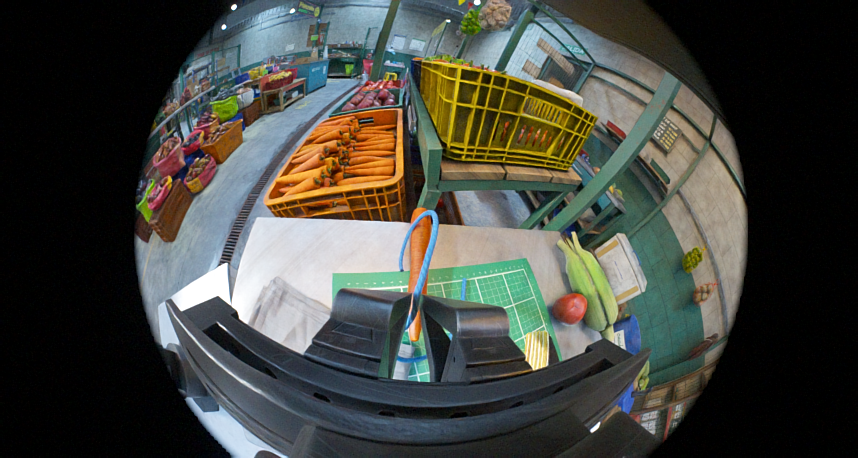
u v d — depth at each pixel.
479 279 0.227
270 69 1.091
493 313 0.053
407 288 0.190
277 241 0.160
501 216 1.614
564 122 0.238
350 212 0.377
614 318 0.180
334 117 0.539
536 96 0.206
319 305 0.142
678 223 0.510
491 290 0.223
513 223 1.617
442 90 0.226
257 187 0.888
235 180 0.802
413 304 0.110
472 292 0.213
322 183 0.338
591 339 0.220
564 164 0.328
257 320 0.097
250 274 0.121
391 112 0.592
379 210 0.360
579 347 0.204
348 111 0.580
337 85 3.127
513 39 0.921
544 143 0.291
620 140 0.955
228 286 0.177
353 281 0.172
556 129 0.262
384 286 0.182
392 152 0.503
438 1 2.295
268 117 1.493
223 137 0.654
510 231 0.315
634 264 0.779
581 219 1.260
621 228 1.160
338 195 0.311
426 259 0.121
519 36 0.879
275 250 0.153
